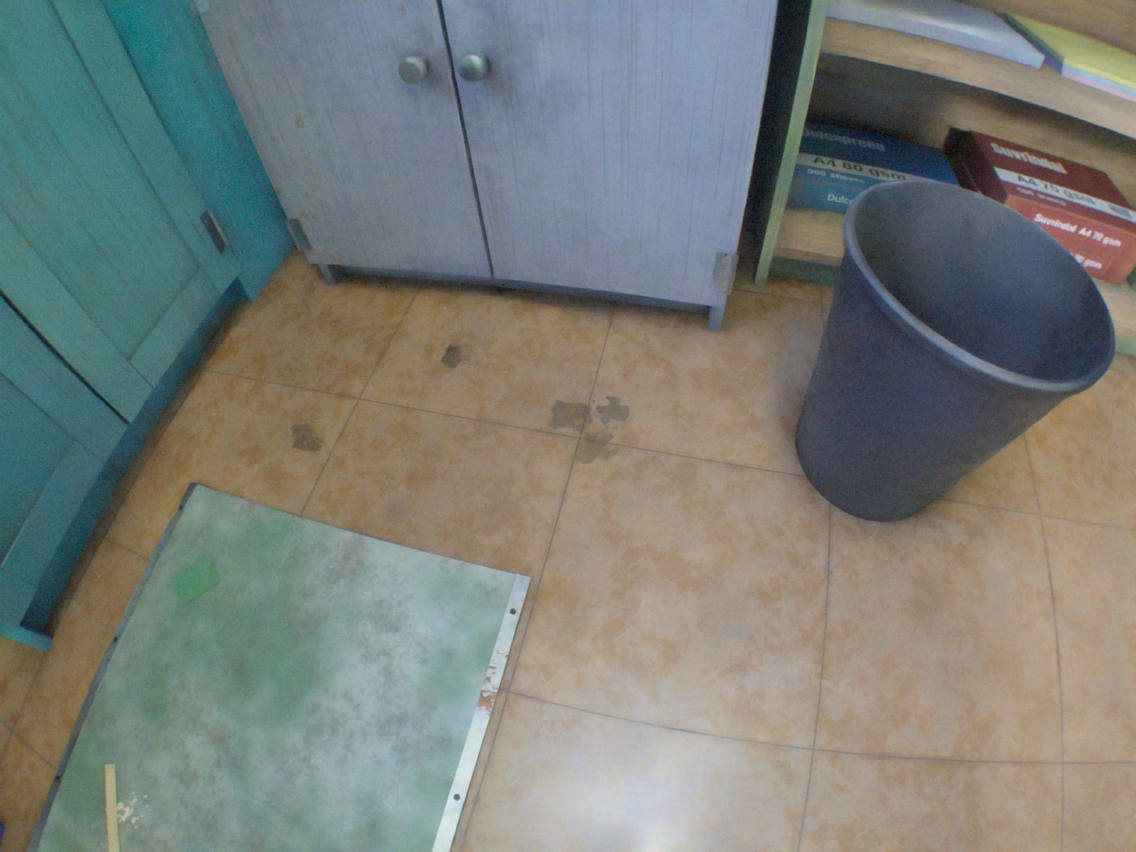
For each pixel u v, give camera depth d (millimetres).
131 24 498
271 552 602
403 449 674
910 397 390
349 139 602
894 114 855
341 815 435
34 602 537
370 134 590
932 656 474
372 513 627
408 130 577
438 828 428
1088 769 369
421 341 776
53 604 567
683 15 408
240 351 803
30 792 426
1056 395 306
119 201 558
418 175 628
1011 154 695
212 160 706
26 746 458
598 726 479
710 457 635
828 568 544
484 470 649
